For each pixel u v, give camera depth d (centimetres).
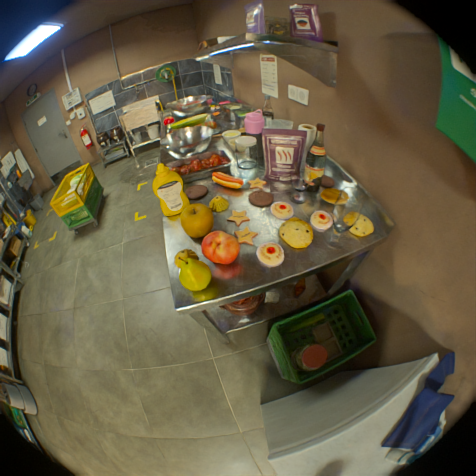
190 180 77.6
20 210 207.3
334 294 96.2
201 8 103.3
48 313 128.8
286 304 111.0
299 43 35.4
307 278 119.6
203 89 271.1
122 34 129.1
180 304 48.0
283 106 94.3
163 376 103.1
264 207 66.2
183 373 104.9
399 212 49.3
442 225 32.0
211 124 106.4
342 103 53.8
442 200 30.1
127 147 303.0
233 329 104.7
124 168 272.1
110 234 185.9
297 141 60.1
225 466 53.9
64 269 162.3
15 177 185.5
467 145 11.1
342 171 68.3
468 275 22.3
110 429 66.5
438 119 15.5
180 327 125.8
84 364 102.3
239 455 61.4
